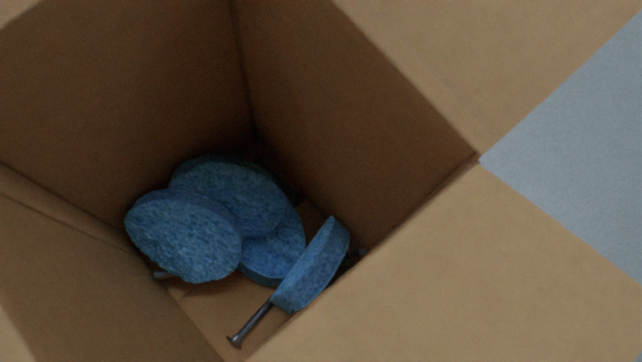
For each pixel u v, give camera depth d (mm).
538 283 191
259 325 566
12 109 267
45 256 268
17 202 282
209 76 419
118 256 453
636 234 670
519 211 210
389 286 200
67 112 312
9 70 242
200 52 378
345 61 270
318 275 460
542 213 208
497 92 222
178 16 321
